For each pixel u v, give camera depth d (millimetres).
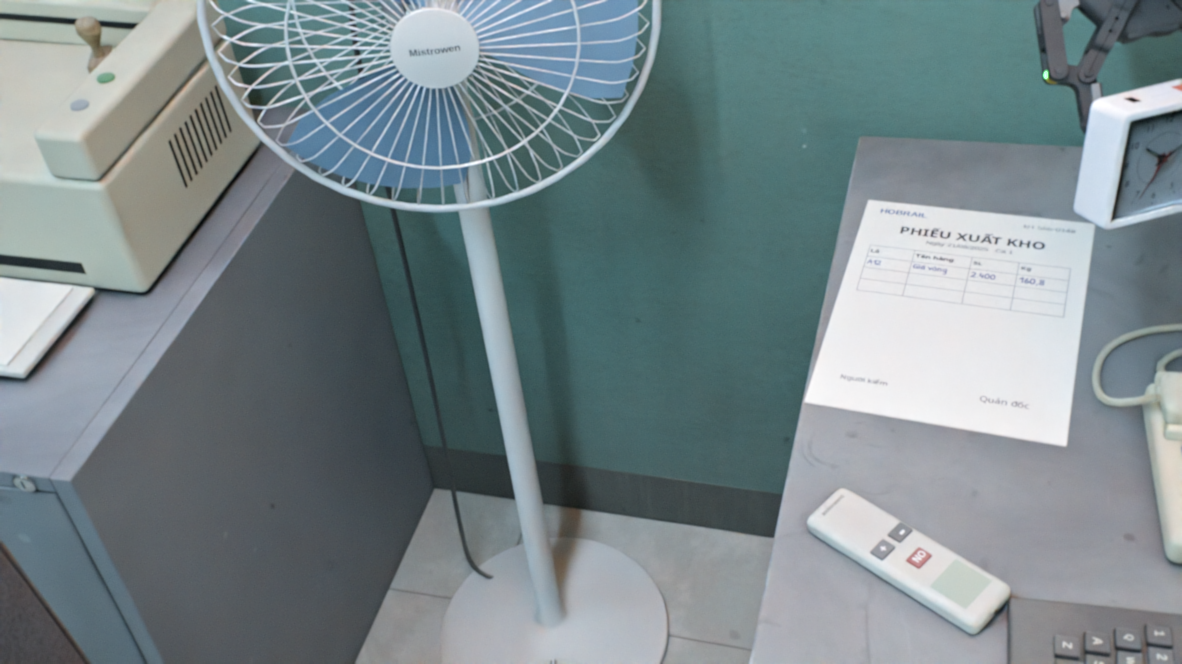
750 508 1991
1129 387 1153
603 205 1683
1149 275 1253
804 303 1702
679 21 1483
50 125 1330
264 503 1619
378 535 1962
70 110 1347
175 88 1453
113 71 1397
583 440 1991
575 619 1902
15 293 1444
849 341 1227
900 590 1023
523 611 1923
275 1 1613
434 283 1856
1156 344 1187
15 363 1363
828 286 1288
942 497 1085
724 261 1691
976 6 1385
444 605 1991
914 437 1135
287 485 1670
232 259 1489
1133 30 960
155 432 1382
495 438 2043
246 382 1546
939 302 1254
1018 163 1398
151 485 1386
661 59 1521
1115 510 1060
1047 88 1424
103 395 1341
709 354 1805
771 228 1637
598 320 1819
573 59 1243
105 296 1459
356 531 1885
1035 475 1092
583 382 1908
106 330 1416
